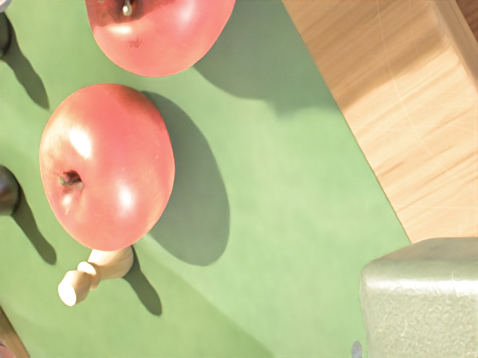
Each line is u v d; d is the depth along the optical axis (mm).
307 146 426
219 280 484
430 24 375
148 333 527
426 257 122
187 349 514
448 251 123
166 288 507
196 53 396
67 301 485
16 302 583
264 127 436
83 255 534
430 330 119
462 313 115
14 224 559
